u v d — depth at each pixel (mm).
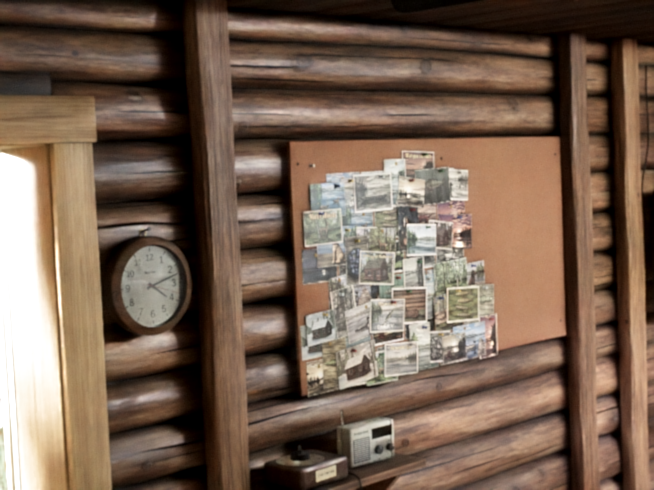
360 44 3227
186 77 2733
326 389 3064
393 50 3304
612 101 4054
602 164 4062
